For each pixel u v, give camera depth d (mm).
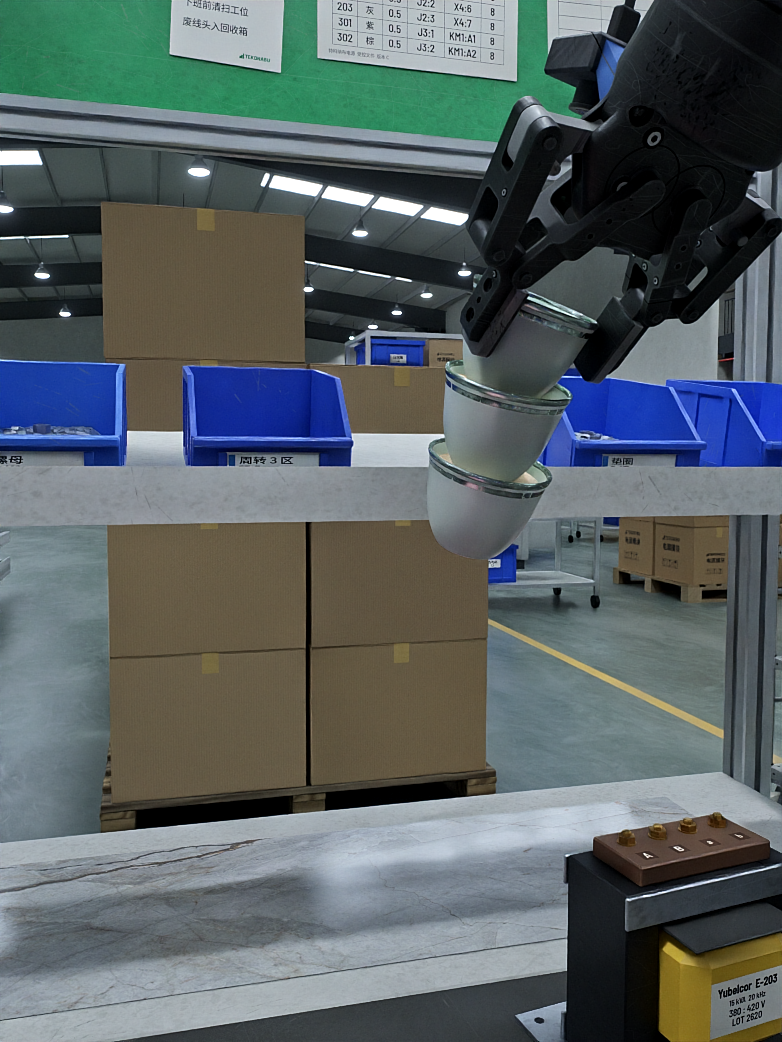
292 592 2669
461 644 2817
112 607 2543
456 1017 608
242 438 587
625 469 650
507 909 752
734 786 1039
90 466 556
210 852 859
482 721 2853
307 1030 594
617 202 354
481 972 662
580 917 561
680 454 677
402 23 908
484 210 370
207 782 2644
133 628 2560
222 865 831
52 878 805
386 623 2748
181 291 2535
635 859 539
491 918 737
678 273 392
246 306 2582
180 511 571
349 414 2685
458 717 2831
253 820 937
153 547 2560
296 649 2684
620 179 353
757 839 568
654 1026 531
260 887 789
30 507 548
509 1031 594
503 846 874
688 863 541
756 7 300
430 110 923
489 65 934
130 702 2575
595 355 436
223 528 2606
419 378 2733
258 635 2651
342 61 897
